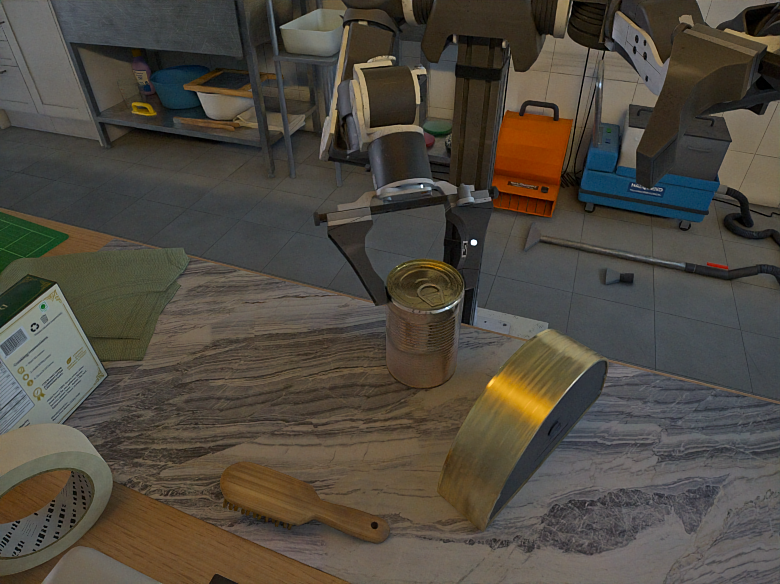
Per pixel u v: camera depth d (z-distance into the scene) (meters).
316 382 0.525
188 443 0.471
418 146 0.471
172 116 2.840
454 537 0.403
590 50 2.308
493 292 1.967
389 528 0.399
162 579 0.381
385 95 0.468
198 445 0.469
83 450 0.373
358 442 0.471
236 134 2.634
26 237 0.731
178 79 3.067
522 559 0.389
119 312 0.599
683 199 2.148
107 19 2.409
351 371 0.536
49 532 0.390
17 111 3.212
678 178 2.102
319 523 0.413
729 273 1.981
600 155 2.164
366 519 0.397
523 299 1.934
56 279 0.644
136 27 2.380
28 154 2.969
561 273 2.051
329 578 0.382
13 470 0.333
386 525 0.399
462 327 0.584
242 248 2.205
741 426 0.476
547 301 1.924
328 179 2.662
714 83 0.257
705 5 2.043
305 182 2.641
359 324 0.589
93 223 2.376
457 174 0.797
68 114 2.963
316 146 2.966
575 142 2.594
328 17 2.513
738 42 0.255
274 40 2.235
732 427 0.476
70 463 0.367
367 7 0.647
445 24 0.634
